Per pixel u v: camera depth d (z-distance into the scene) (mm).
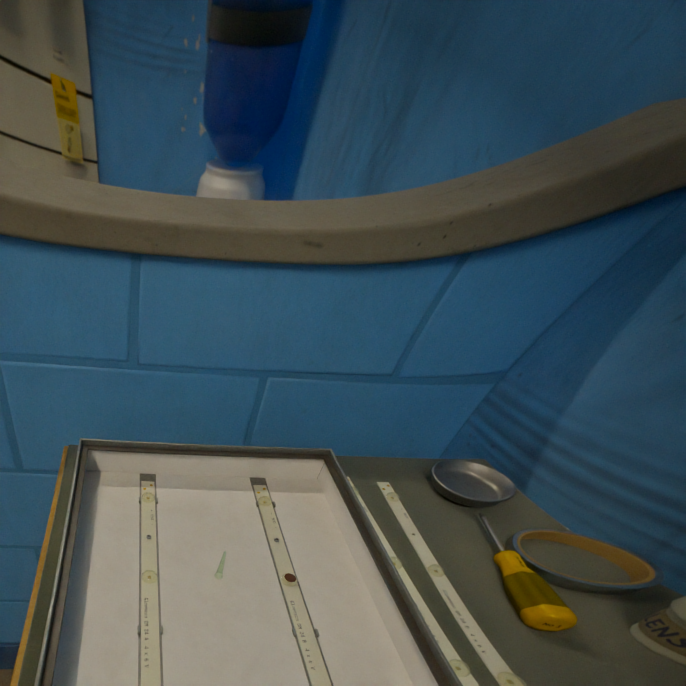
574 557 520
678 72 633
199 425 701
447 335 619
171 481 556
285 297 569
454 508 572
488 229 538
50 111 1648
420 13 1089
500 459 660
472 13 943
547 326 631
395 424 716
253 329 596
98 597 419
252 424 706
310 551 486
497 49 862
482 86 863
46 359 618
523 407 639
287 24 1398
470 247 545
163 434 710
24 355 613
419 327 609
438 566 494
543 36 794
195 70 1626
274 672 378
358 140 1205
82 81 1617
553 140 717
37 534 874
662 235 580
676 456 521
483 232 539
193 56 1615
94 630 393
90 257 531
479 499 547
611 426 559
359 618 426
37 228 501
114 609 410
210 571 453
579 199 542
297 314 584
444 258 559
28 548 907
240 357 623
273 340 607
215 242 513
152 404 671
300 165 1568
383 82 1155
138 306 571
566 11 777
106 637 389
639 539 531
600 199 547
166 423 696
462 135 868
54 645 336
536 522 560
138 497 529
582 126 692
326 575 462
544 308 616
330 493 543
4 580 982
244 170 1551
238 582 446
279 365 634
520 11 848
